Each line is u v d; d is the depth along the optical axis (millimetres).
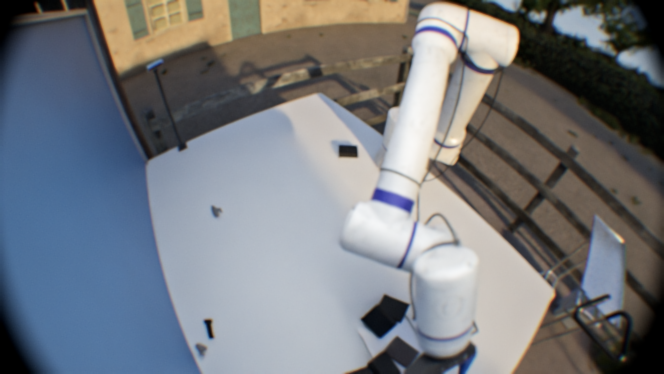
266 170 1180
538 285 741
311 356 630
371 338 673
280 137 1360
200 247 875
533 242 1882
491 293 751
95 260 362
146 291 549
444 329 281
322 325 706
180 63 5146
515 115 1561
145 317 457
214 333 650
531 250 1812
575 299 1131
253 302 746
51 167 296
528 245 1855
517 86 5084
